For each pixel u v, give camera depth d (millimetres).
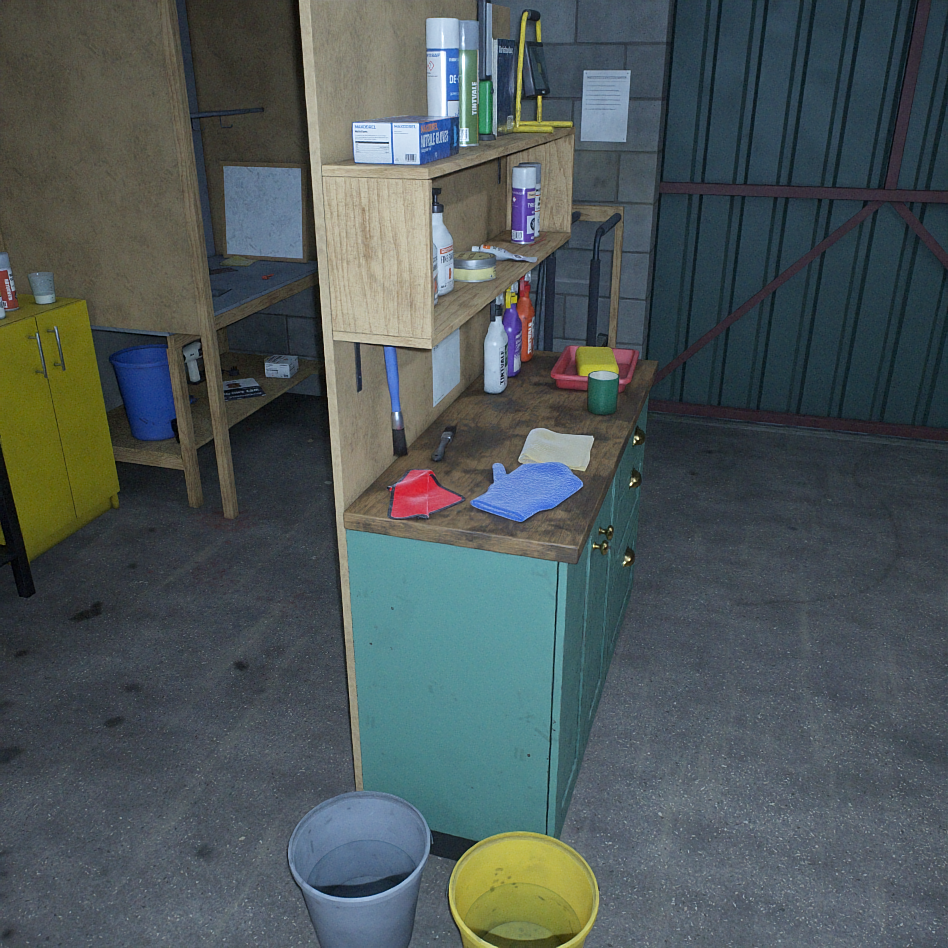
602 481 1926
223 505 3714
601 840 2177
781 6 3969
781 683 2730
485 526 1739
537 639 1784
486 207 2464
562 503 1830
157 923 1968
